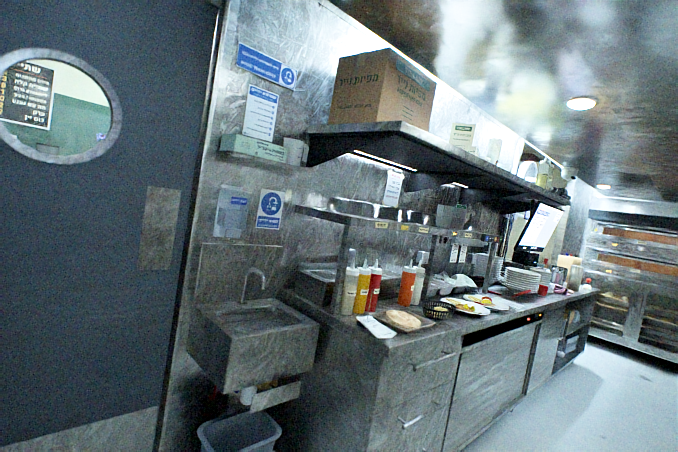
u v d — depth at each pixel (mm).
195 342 1405
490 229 3354
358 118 1542
